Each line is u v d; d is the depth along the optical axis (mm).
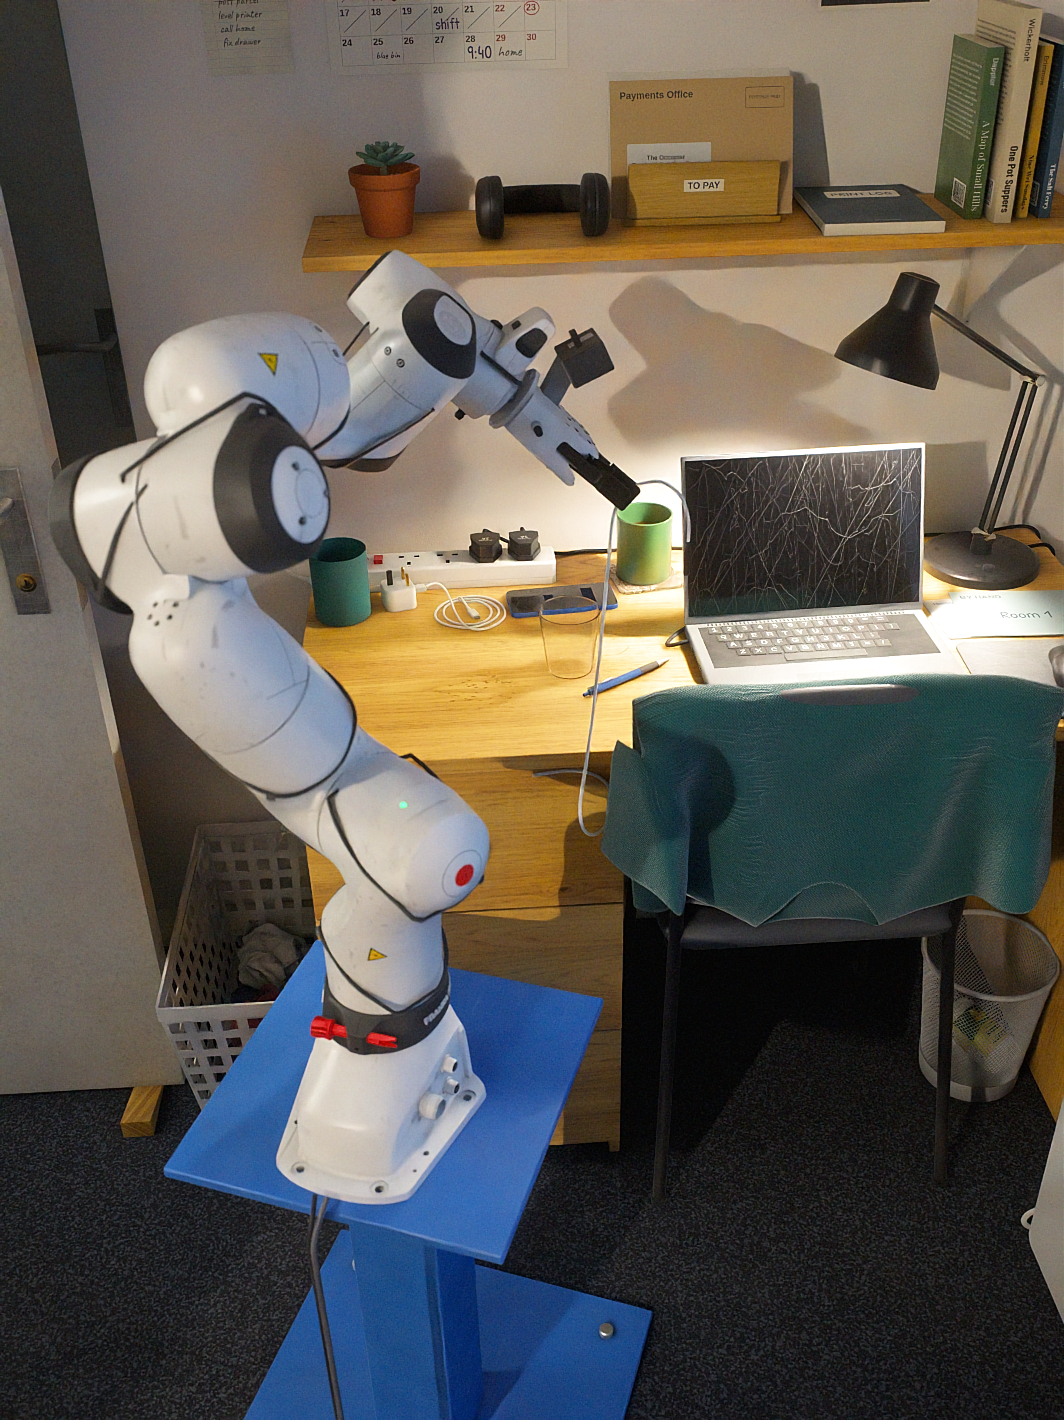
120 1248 1974
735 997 2369
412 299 1336
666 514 2025
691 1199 2023
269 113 1806
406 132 1828
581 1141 2058
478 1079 1403
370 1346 1603
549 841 1761
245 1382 1799
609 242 1719
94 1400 1783
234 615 1017
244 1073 1430
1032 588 2004
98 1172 2087
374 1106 1291
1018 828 1632
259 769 1085
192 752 2314
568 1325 1843
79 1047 2167
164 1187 2061
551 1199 2029
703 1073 2227
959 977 2398
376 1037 1290
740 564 1886
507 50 1782
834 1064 2237
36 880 1992
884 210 1769
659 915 1875
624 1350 1811
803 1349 1821
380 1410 1669
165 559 1007
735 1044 2278
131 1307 1894
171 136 1813
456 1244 1252
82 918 2033
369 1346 1604
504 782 1709
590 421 2053
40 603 1756
